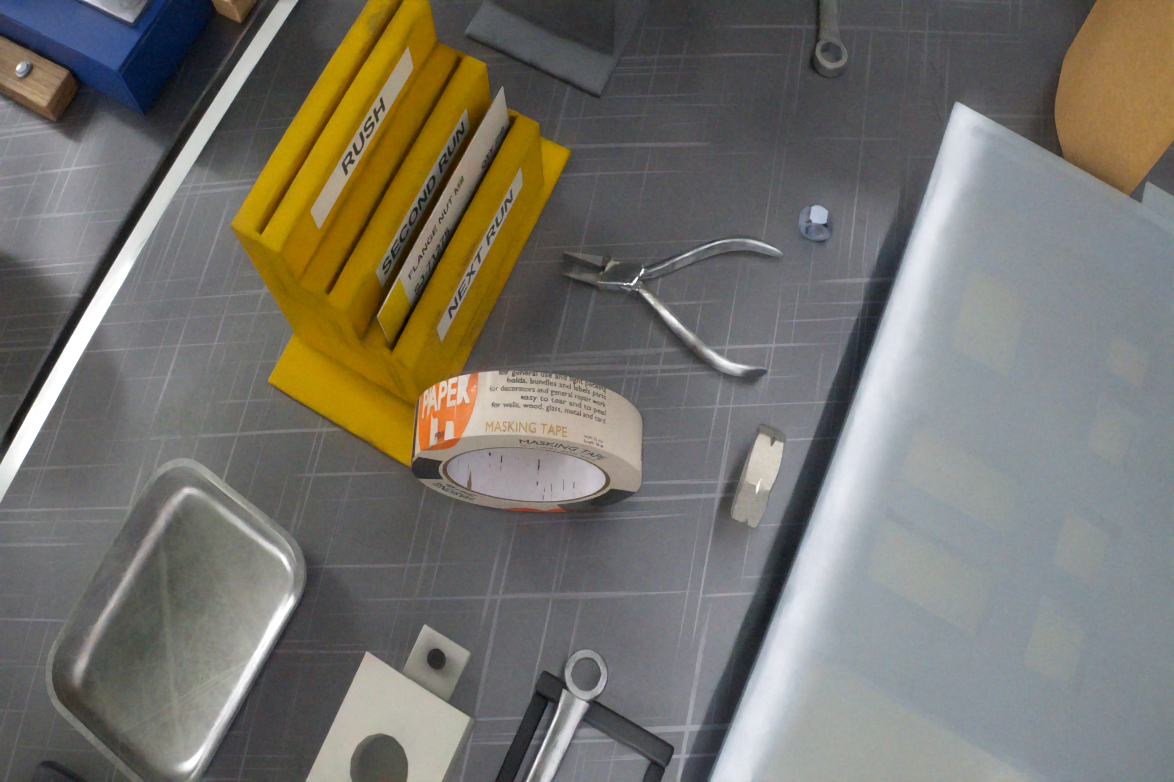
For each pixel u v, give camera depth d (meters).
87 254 0.561
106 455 0.523
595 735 0.475
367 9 0.463
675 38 0.595
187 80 0.596
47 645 0.491
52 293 0.554
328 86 0.450
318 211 0.442
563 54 0.588
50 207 0.572
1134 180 0.508
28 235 0.566
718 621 0.490
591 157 0.571
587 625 0.491
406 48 0.461
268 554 0.504
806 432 0.519
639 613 0.492
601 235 0.555
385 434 0.519
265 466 0.519
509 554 0.503
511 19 0.597
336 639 0.491
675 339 0.536
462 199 0.490
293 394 0.527
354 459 0.519
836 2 0.595
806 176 0.565
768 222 0.556
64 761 0.473
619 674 0.484
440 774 0.448
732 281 0.545
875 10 0.601
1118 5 0.495
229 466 0.519
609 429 0.421
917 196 0.560
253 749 0.475
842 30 0.596
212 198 0.569
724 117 0.578
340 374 0.529
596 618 0.492
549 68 0.586
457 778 0.470
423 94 0.480
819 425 0.520
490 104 0.510
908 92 0.582
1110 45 0.504
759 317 0.539
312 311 0.474
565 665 0.486
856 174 0.565
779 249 0.541
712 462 0.515
